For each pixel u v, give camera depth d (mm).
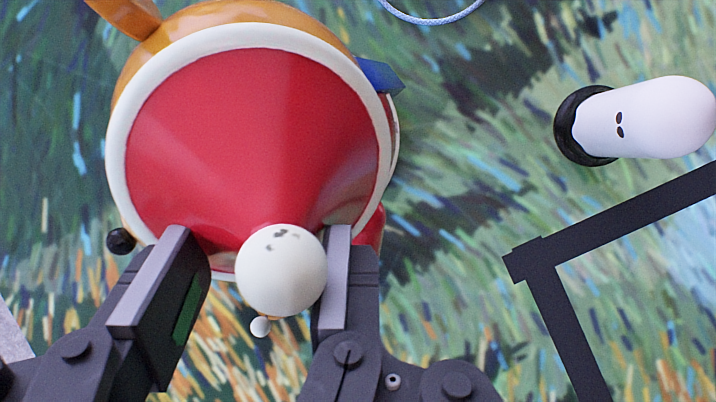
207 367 414
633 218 375
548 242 382
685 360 387
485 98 371
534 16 361
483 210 382
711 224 372
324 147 113
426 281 392
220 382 415
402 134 379
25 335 422
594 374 393
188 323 111
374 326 91
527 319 391
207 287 126
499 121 373
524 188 378
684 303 381
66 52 387
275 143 105
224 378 414
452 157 378
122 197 121
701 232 373
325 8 370
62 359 80
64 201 403
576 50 362
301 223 100
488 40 365
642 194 372
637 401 394
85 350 80
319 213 109
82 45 385
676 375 389
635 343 388
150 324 93
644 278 381
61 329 419
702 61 357
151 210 120
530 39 363
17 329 1323
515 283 388
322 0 369
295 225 99
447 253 388
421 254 390
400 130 378
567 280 385
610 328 388
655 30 357
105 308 97
